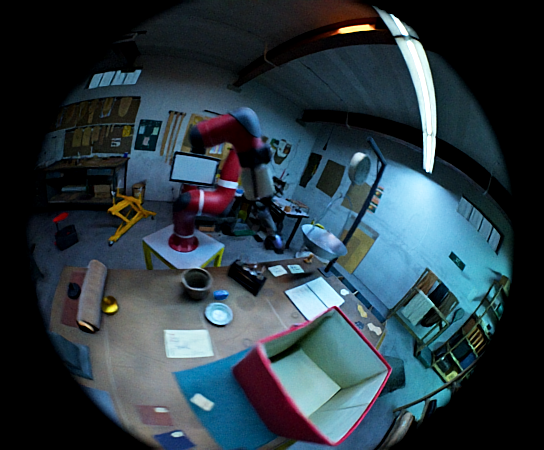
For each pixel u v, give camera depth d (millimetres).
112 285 362
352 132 2903
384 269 2452
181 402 181
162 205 2583
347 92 1524
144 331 316
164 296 472
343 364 313
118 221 1646
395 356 1211
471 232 937
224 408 215
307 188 4126
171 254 778
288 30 592
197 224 2453
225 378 310
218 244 1043
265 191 503
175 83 1508
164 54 901
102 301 274
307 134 3600
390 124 1617
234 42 908
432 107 447
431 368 785
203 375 292
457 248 1204
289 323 593
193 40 734
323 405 233
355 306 815
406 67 387
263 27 584
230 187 762
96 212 1469
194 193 689
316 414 194
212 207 740
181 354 322
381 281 2474
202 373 297
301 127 3391
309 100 2425
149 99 1433
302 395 280
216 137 342
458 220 1196
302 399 266
